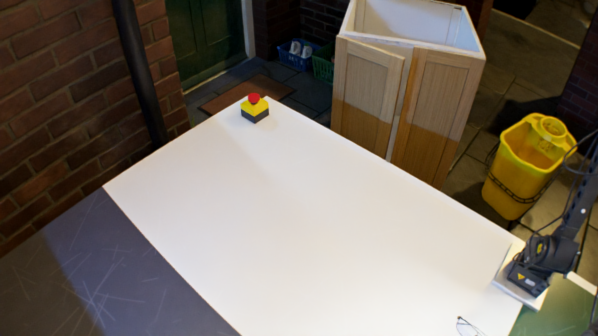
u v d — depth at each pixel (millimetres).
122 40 1047
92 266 839
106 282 810
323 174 1073
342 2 2665
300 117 1263
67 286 792
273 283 830
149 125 1284
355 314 777
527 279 761
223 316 769
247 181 1051
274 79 2815
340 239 917
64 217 942
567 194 2013
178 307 779
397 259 875
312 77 2847
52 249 864
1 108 870
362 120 1627
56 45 930
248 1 2714
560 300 769
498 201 1878
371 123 1604
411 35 1963
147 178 1054
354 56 1452
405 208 986
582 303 756
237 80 2816
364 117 1610
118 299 782
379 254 886
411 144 1742
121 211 965
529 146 2001
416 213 974
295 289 820
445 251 888
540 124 1752
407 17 1895
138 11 1093
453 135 1640
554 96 2808
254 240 912
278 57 3069
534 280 747
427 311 777
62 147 1103
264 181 1052
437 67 1437
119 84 1176
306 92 2700
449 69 1429
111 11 1018
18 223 1067
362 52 1407
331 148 1151
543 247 674
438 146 1713
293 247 900
